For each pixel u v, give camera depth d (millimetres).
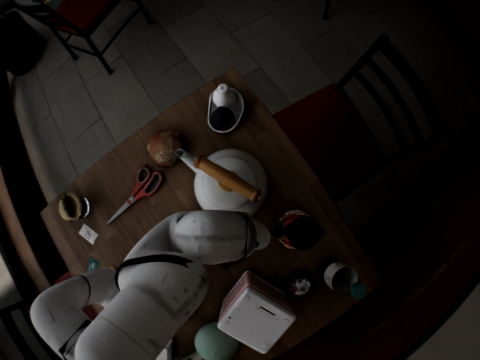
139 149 767
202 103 771
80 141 1547
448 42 1534
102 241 751
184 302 290
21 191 1510
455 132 1480
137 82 1562
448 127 1485
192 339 722
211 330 637
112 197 759
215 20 1581
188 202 752
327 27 1557
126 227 751
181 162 760
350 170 1023
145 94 1554
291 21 1567
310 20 1564
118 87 1565
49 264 1413
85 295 376
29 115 1580
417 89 719
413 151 854
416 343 466
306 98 1057
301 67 1539
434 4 1551
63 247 753
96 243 751
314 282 719
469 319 383
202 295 315
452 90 1503
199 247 358
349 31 1552
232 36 1567
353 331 710
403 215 1240
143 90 1556
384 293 782
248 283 592
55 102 1577
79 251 750
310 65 1538
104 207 758
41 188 1535
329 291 722
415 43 1537
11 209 1221
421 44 1536
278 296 640
